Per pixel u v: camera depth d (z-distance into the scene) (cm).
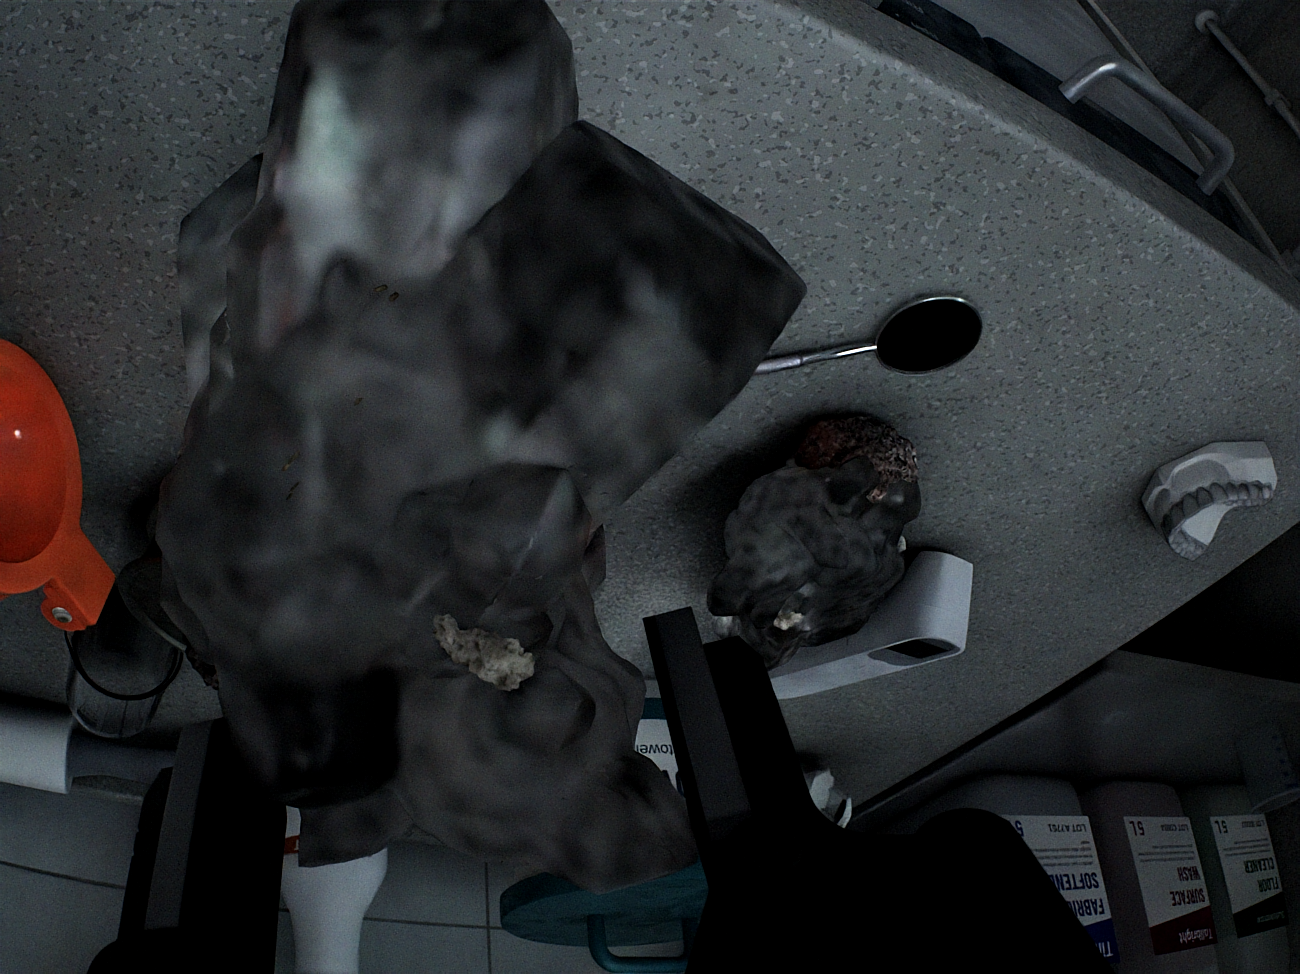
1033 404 41.3
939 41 41.7
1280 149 110.6
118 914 60.8
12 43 23.3
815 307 35.9
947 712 67.5
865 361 38.4
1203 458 44.9
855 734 68.9
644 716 56.7
